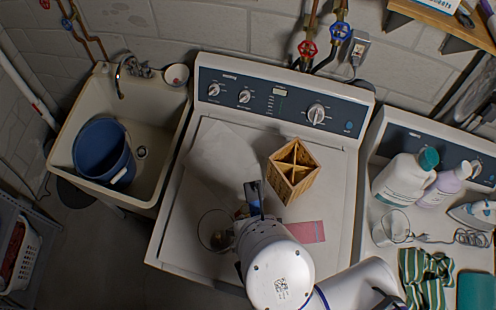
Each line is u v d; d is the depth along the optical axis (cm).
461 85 81.8
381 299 36.3
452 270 76.3
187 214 89.8
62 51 137.0
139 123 150.8
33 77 165.7
